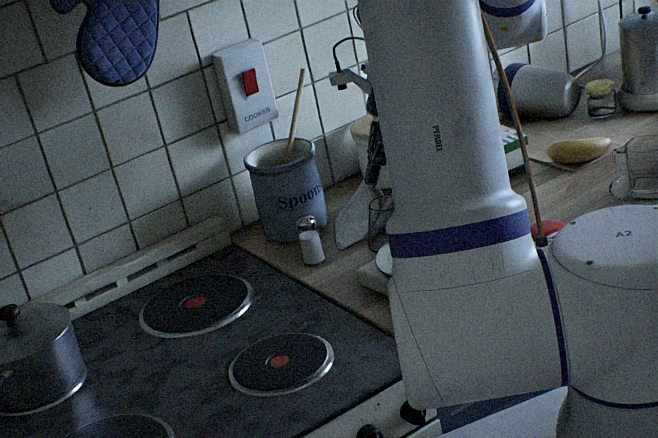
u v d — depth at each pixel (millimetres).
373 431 1591
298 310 1824
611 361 1231
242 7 1988
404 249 1245
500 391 1259
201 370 1726
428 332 1227
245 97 2001
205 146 2027
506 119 2321
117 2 1776
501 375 1237
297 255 1986
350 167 2219
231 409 1620
